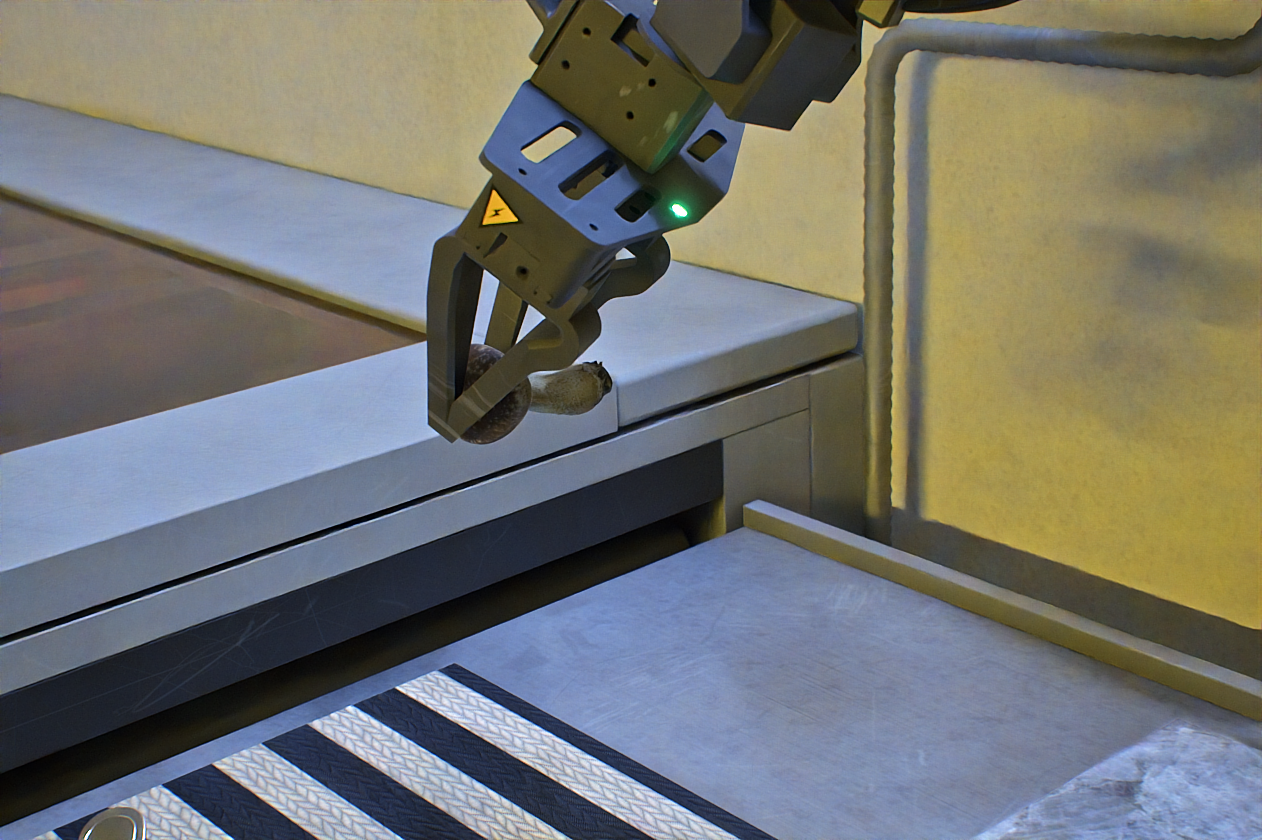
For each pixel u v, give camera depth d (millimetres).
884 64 911
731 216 1080
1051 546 960
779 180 1042
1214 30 820
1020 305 936
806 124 1016
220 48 1479
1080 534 944
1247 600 880
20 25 1742
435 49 1261
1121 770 731
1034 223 917
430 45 1264
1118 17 854
